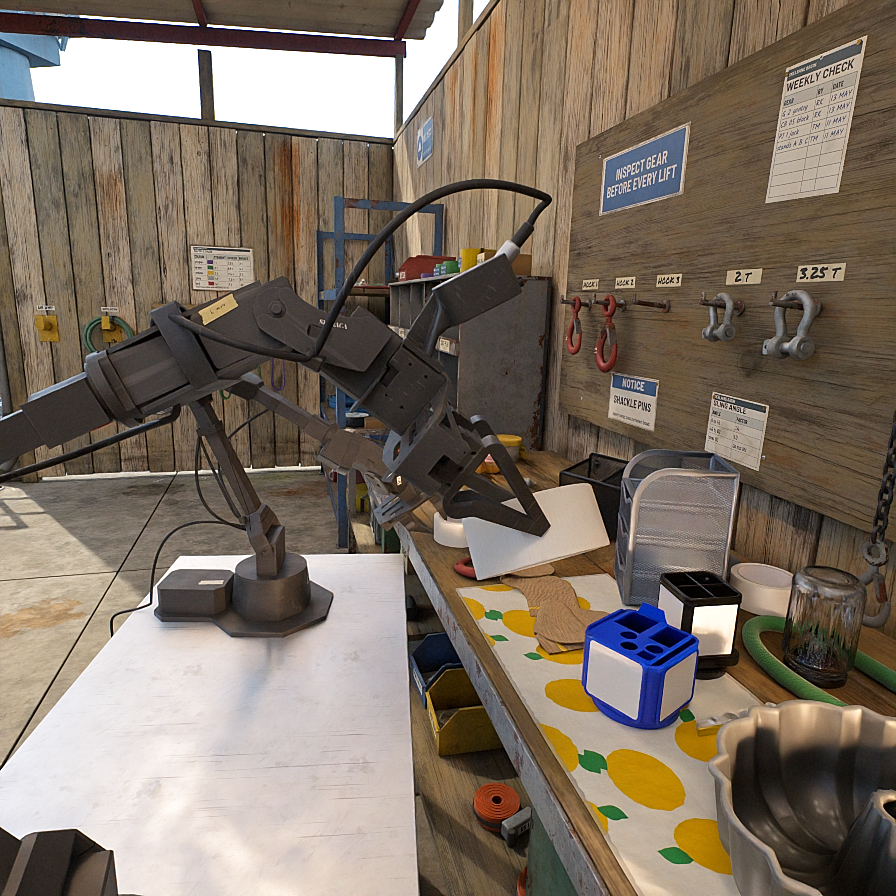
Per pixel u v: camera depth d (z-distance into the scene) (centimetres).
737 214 113.3
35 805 66.3
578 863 52.6
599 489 134.7
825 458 96.6
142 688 86.6
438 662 190.6
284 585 104.1
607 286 159.0
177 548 336.8
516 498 41.2
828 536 100.5
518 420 203.6
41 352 428.7
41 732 77.4
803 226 99.2
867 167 88.1
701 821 55.1
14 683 216.3
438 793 143.6
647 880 49.3
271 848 62.0
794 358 95.6
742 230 112.2
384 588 119.2
